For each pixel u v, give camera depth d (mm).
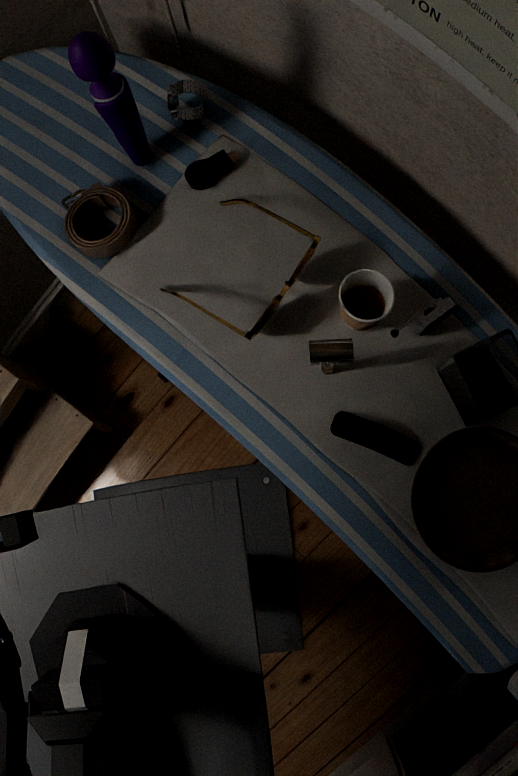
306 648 1635
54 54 454
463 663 716
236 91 583
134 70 463
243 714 778
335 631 1607
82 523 701
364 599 1564
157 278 573
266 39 432
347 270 549
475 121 371
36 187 533
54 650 683
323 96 484
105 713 624
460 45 285
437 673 1620
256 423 633
